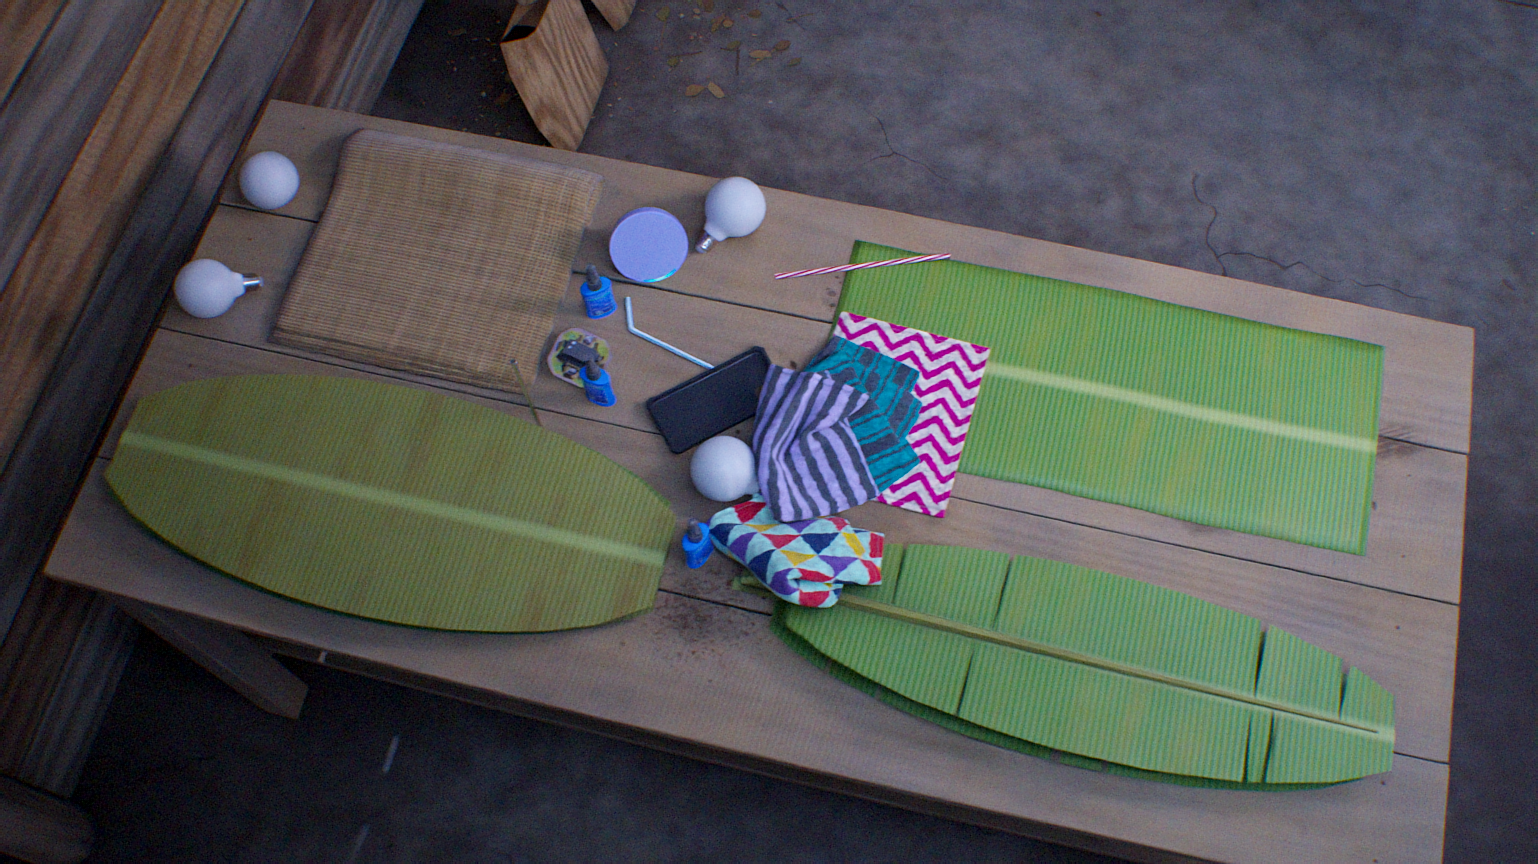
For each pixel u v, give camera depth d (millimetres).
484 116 2892
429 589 1668
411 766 2339
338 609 1661
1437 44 2911
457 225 1909
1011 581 1656
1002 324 1837
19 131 1828
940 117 2857
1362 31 2929
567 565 1675
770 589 1618
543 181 1902
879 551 1669
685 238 1841
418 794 2319
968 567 1663
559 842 2281
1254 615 1666
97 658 2282
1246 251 2708
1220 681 1597
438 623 1651
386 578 1675
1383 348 1808
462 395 1818
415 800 2315
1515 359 2596
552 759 2338
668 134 2858
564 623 1647
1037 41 2933
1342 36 2924
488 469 1731
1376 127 2824
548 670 1663
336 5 2602
